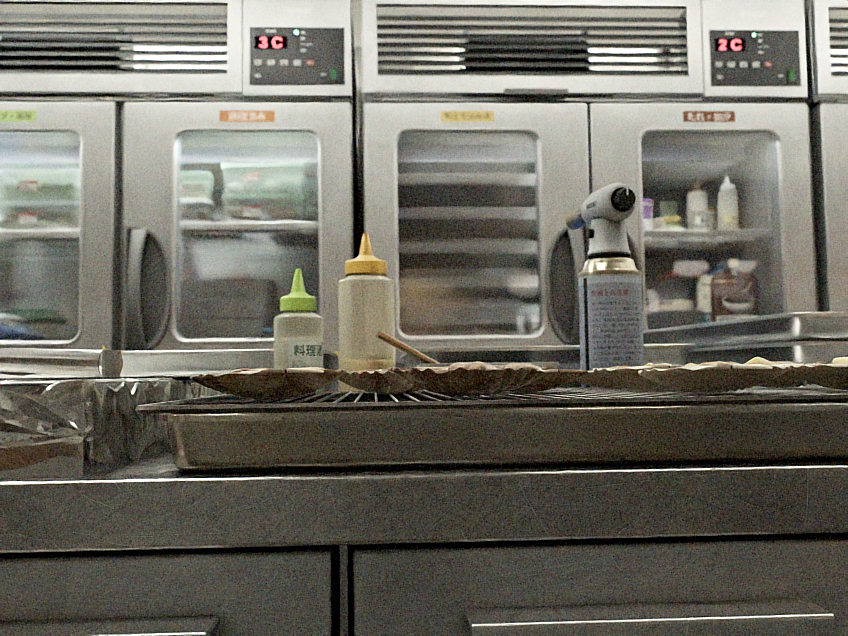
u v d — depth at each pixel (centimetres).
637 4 251.3
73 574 49.6
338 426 51.7
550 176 246.1
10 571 49.5
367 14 247.0
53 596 49.5
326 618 50.2
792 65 252.1
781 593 51.6
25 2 243.0
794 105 251.2
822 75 252.7
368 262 94.6
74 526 49.0
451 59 334.1
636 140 248.1
